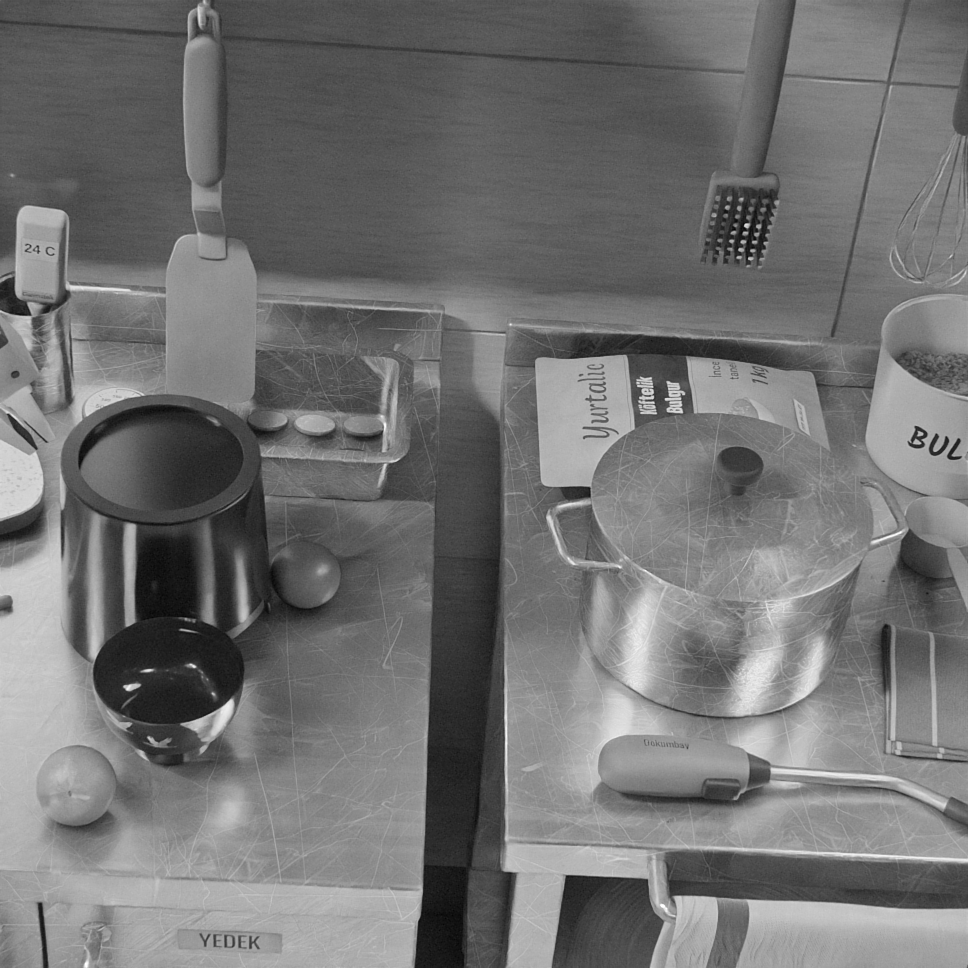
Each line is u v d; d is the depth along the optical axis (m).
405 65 1.826
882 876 1.594
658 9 1.791
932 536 1.865
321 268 1.967
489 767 2.313
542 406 1.919
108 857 1.525
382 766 1.612
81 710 1.632
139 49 1.816
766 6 1.559
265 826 1.558
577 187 1.908
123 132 1.870
